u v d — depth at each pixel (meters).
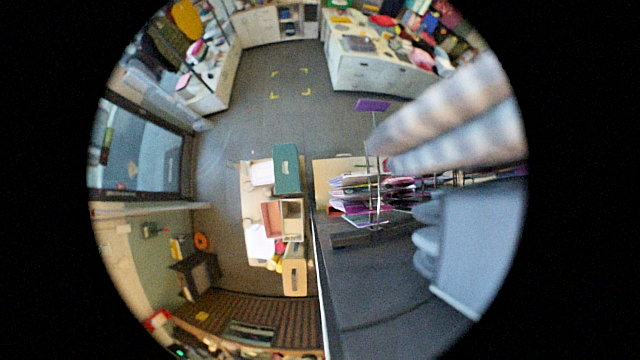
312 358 0.548
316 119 1.799
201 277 1.126
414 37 1.073
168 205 1.202
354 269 0.153
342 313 0.082
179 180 1.459
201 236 1.536
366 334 0.054
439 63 0.992
